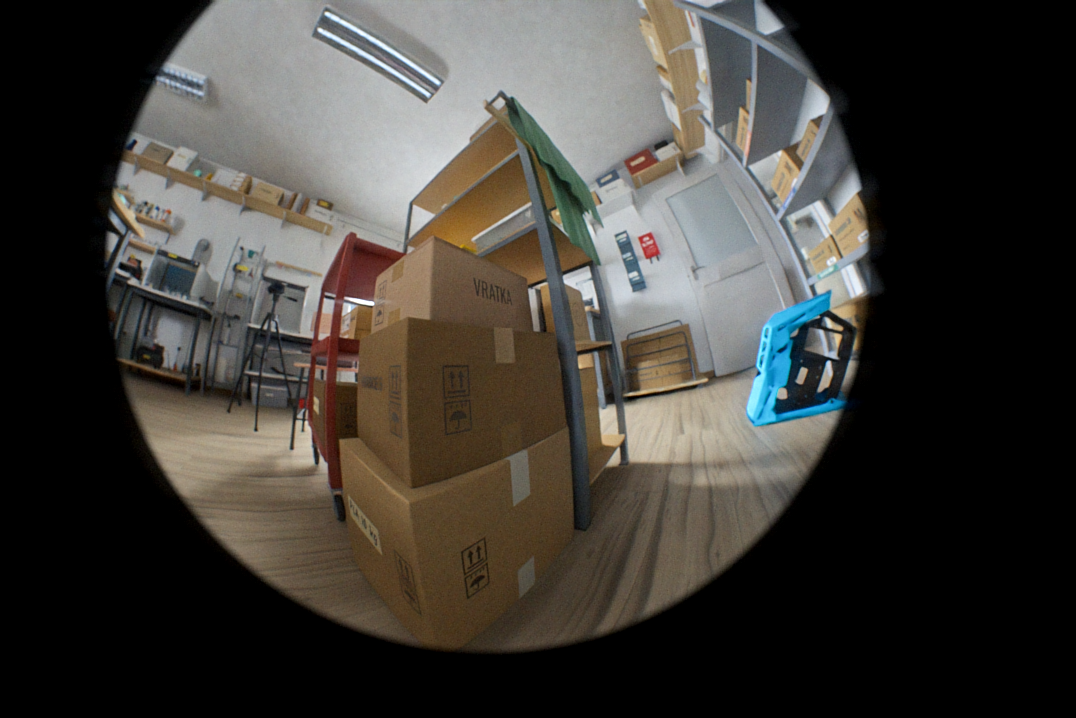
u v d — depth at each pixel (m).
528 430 0.348
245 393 1.453
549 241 0.651
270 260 2.122
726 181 1.554
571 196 0.835
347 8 0.920
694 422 0.732
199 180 1.379
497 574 0.169
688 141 1.744
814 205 0.528
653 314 2.060
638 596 0.103
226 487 0.254
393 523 0.169
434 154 2.421
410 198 3.040
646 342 1.942
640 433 0.857
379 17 1.057
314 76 1.336
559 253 0.913
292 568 0.131
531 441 0.342
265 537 0.172
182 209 1.296
